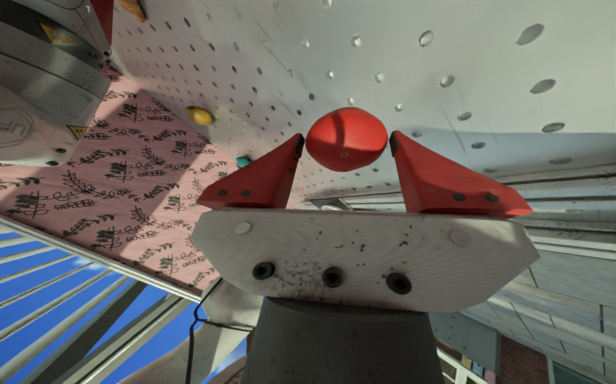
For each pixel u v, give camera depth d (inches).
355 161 4.15
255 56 9.66
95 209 20.88
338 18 6.29
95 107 6.26
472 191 2.53
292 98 10.82
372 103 8.29
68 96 5.38
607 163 5.69
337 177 16.14
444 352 138.88
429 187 2.67
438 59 5.78
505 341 128.18
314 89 9.39
